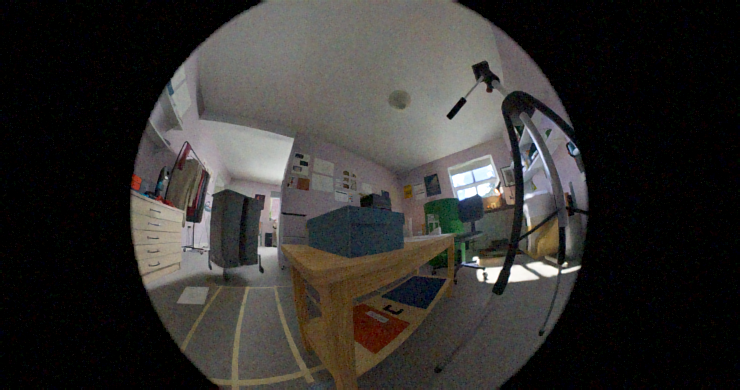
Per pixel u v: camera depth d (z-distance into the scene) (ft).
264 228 12.681
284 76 3.018
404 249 0.874
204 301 0.919
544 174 1.658
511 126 0.406
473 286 2.068
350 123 6.467
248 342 0.694
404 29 1.374
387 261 0.674
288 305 2.010
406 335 0.855
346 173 8.592
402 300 1.610
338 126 6.649
